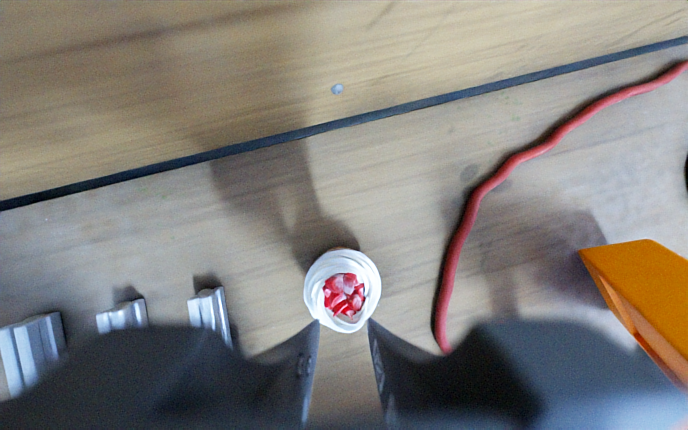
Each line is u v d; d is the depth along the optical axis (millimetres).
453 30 101
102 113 92
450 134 185
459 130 185
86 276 160
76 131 99
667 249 155
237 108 116
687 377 134
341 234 179
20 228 154
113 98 85
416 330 189
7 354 138
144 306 162
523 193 195
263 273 173
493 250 194
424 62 122
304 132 234
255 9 65
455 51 120
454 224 189
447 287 180
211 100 103
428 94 172
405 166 182
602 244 206
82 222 158
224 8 62
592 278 205
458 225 189
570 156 198
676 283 135
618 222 207
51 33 57
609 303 196
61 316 159
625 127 203
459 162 187
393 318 187
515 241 196
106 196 159
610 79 199
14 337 140
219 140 150
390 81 134
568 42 148
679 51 205
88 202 158
